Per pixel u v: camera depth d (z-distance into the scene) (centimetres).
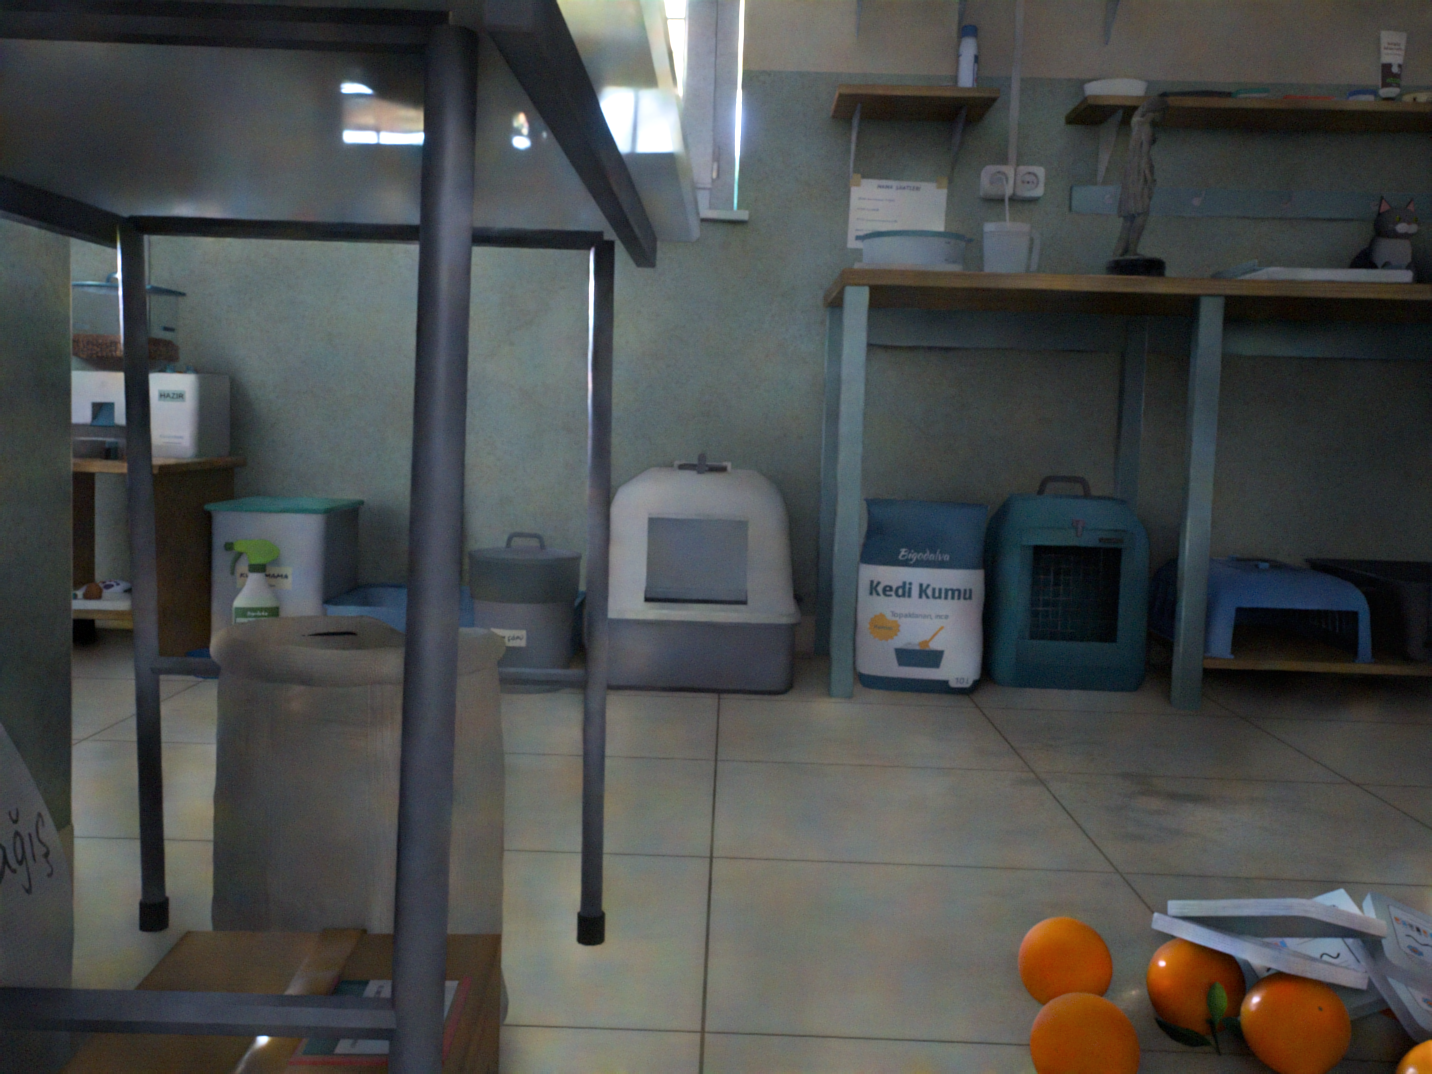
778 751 223.9
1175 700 269.2
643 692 268.0
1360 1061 120.0
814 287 316.2
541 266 316.7
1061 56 311.9
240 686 107.6
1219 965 121.6
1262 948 114.6
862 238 294.5
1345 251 314.2
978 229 314.8
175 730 225.7
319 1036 59.1
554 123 70.2
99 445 280.7
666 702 259.3
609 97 77.7
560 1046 117.5
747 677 267.8
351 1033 59.0
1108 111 298.5
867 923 148.5
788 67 312.8
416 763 58.9
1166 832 186.1
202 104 83.4
